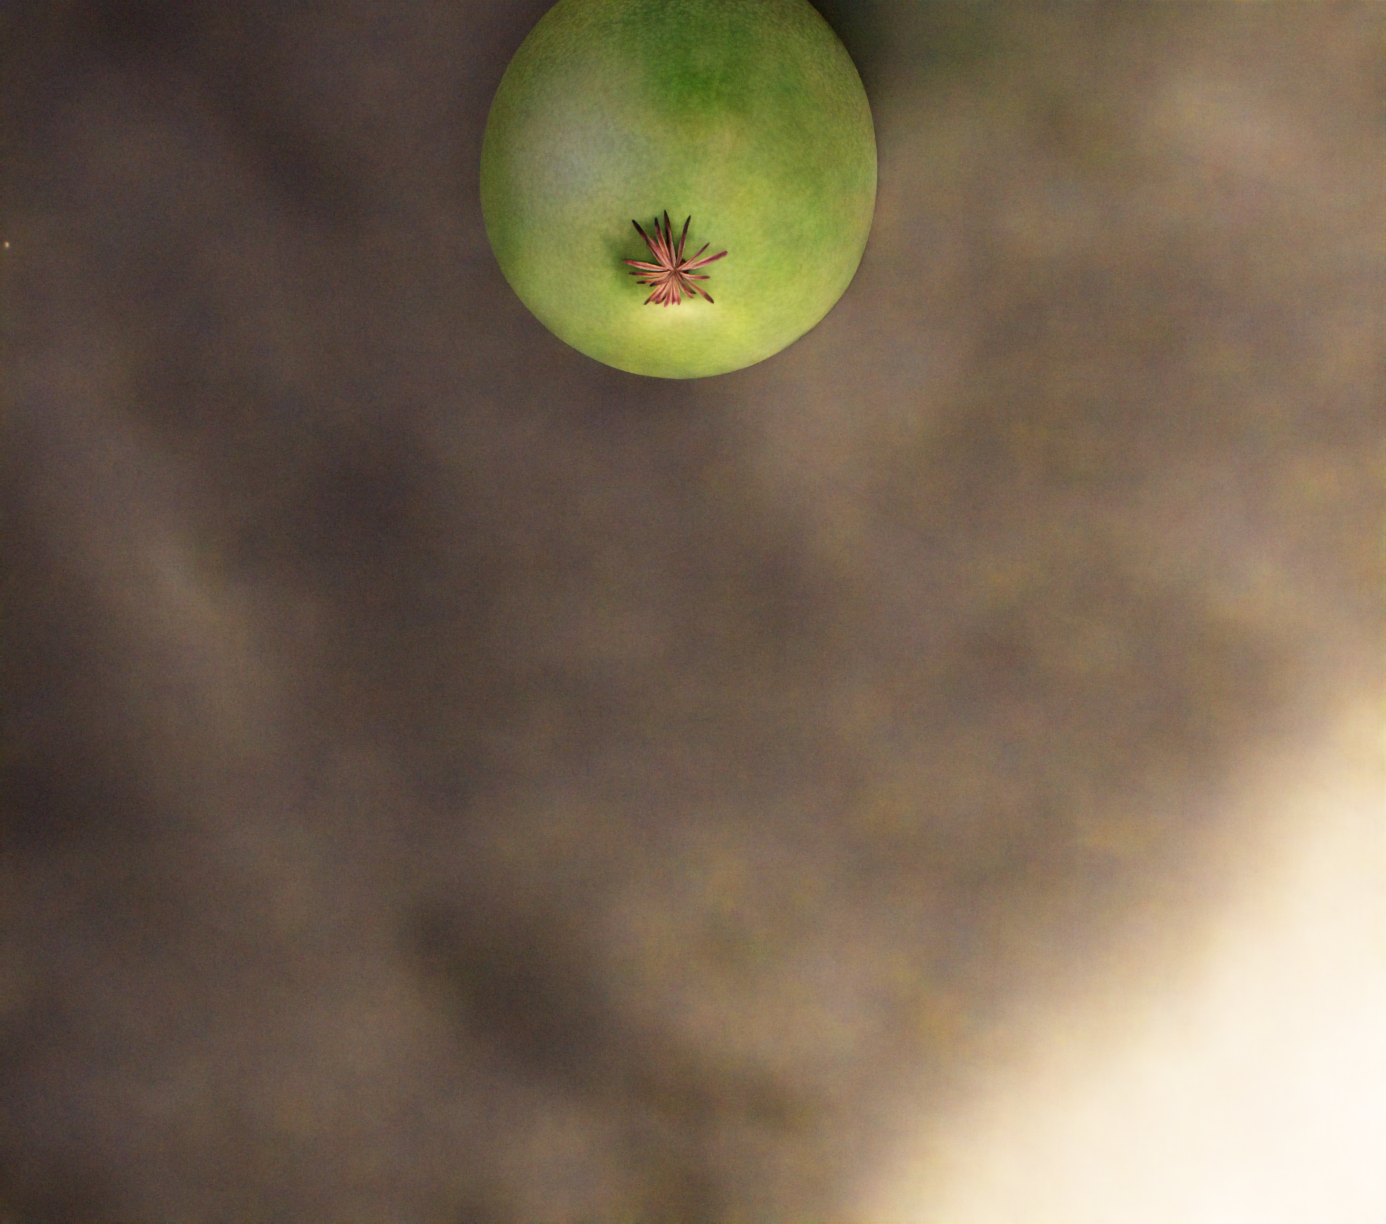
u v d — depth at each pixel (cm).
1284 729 27.5
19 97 31.8
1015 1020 31.4
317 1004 37.8
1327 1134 29.9
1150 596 27.5
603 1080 35.6
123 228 32.1
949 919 31.1
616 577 31.0
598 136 24.1
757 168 24.1
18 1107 43.1
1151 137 24.9
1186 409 26.2
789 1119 34.2
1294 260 24.8
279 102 29.9
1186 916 29.3
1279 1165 30.5
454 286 30.0
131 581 35.2
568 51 24.6
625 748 32.3
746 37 24.4
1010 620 28.5
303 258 30.9
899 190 26.5
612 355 25.0
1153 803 28.8
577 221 24.2
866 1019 32.6
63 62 31.2
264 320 31.7
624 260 24.2
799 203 24.3
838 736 30.5
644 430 29.7
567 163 24.3
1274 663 27.1
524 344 29.9
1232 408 25.9
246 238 31.2
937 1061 32.3
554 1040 35.7
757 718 31.0
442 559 32.2
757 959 33.0
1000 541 28.1
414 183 29.5
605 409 29.8
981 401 27.3
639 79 24.2
